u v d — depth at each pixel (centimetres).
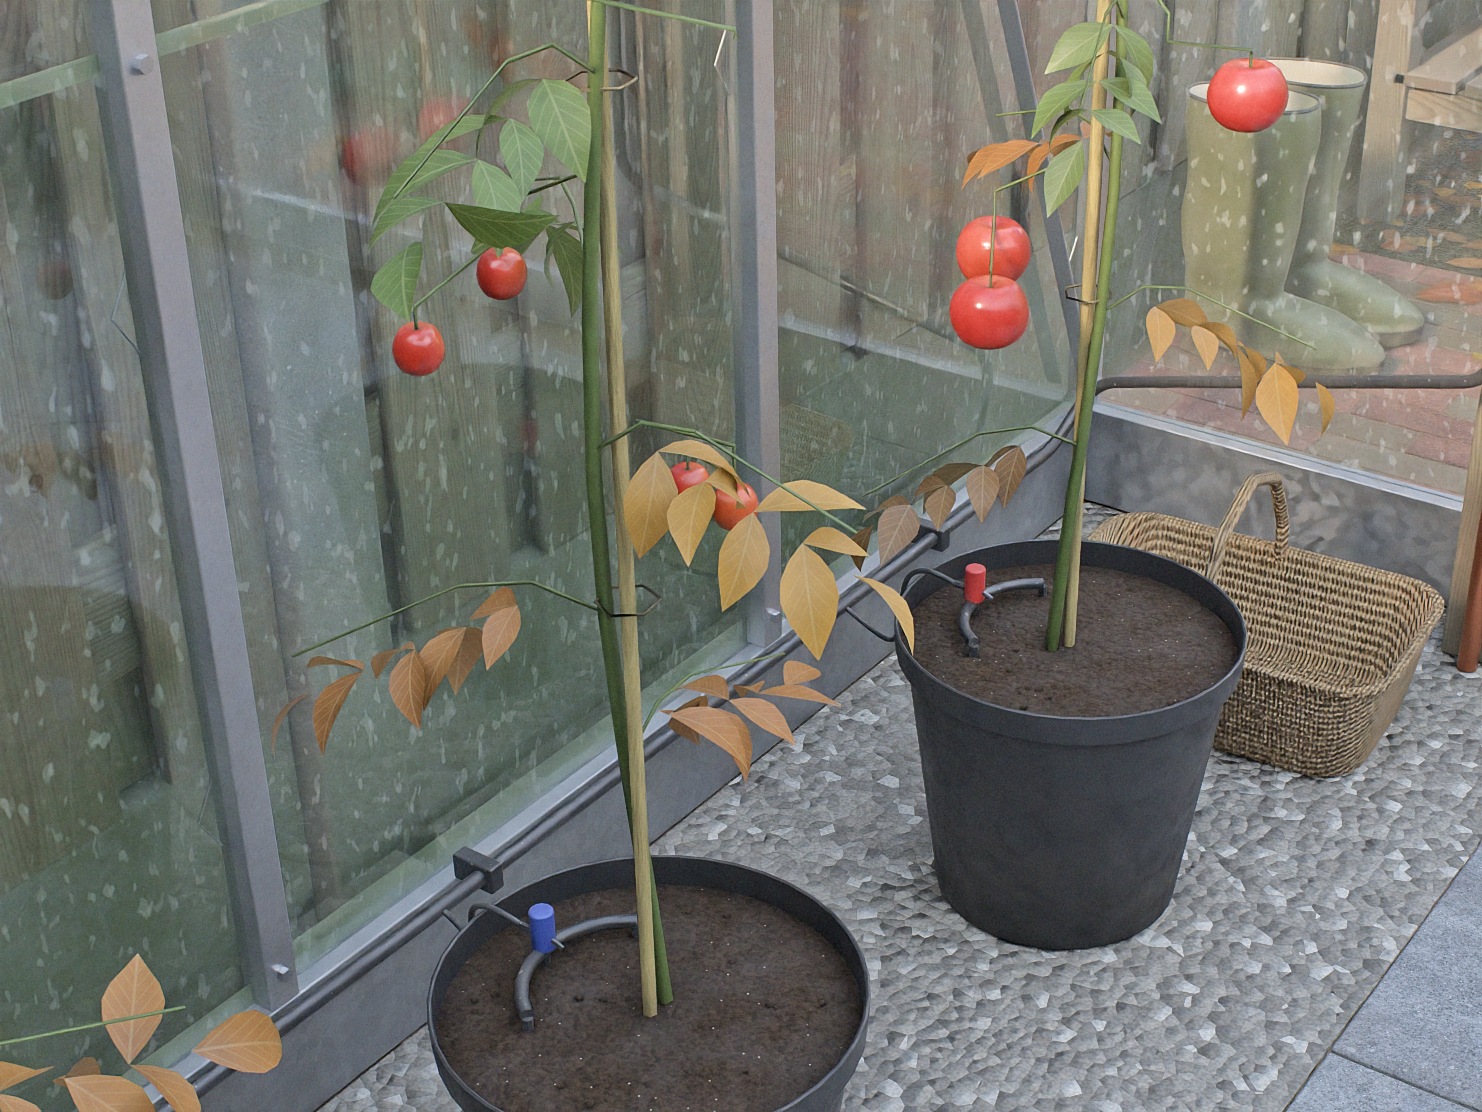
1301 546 253.2
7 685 162.9
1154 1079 181.6
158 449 150.3
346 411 180.3
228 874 167.8
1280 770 219.1
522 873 194.7
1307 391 294.2
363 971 174.3
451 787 210.8
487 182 109.5
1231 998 190.0
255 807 164.4
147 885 181.3
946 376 267.6
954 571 202.6
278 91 164.8
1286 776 218.2
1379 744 222.6
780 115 223.1
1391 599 227.9
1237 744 219.8
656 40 203.7
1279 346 295.8
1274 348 296.3
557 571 215.0
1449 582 243.7
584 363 127.6
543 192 196.7
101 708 171.1
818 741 225.4
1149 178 299.7
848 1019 151.7
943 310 262.8
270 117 164.9
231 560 155.3
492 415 199.6
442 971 154.2
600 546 134.4
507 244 107.8
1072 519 184.7
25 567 161.2
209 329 169.4
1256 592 235.7
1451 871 204.5
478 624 207.3
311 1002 170.5
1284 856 207.1
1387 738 223.5
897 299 251.9
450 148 185.5
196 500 151.1
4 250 152.1
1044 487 259.1
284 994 173.0
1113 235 173.1
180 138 161.9
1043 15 261.2
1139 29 282.5
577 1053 149.0
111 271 160.2
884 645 237.7
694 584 235.3
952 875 198.1
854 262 245.8
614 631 138.3
